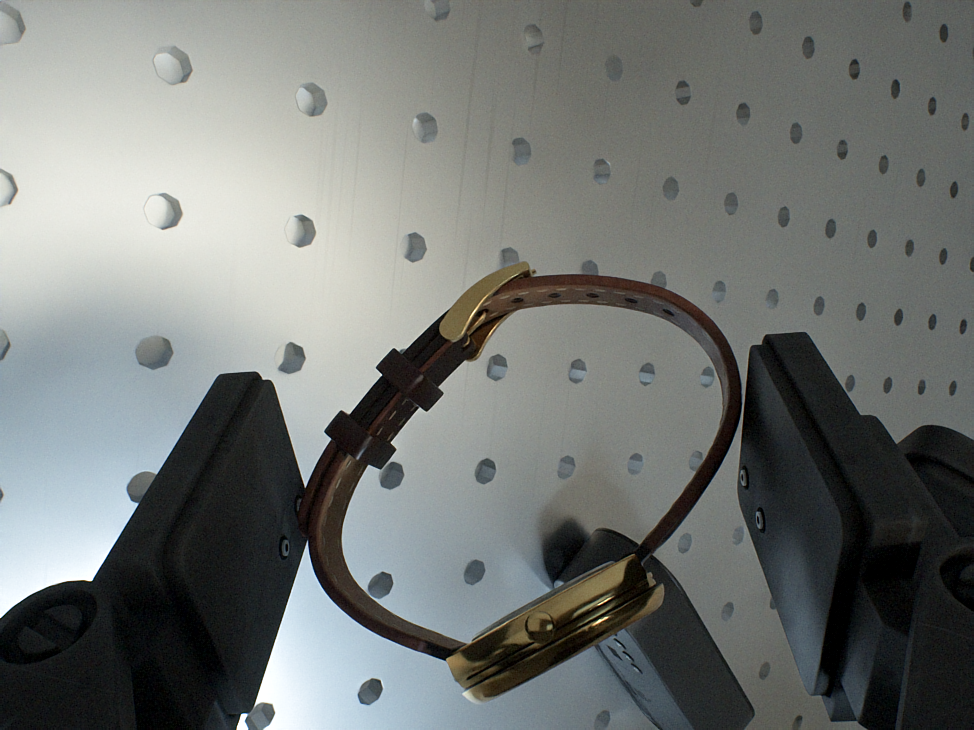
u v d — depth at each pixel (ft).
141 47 0.854
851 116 1.619
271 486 0.366
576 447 1.309
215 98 0.905
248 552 0.334
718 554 1.573
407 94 1.042
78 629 0.256
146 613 0.280
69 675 0.237
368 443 0.395
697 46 1.337
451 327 0.398
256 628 0.337
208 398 0.351
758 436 0.353
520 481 1.250
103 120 0.844
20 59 0.794
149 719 0.273
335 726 1.119
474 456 1.191
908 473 0.300
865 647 0.259
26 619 0.266
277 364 1.034
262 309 0.972
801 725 1.852
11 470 0.841
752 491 0.371
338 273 1.023
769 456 0.337
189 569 0.280
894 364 1.859
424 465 1.142
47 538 0.871
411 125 1.052
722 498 1.555
